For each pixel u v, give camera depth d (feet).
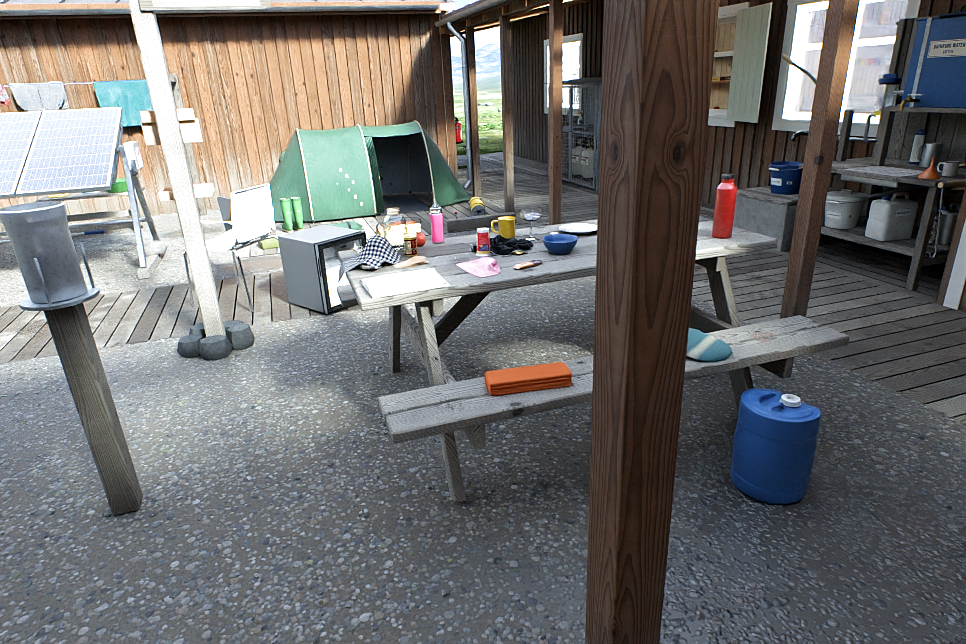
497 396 6.547
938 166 12.928
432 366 7.217
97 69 23.400
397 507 7.182
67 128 17.029
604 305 2.593
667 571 6.073
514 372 6.707
